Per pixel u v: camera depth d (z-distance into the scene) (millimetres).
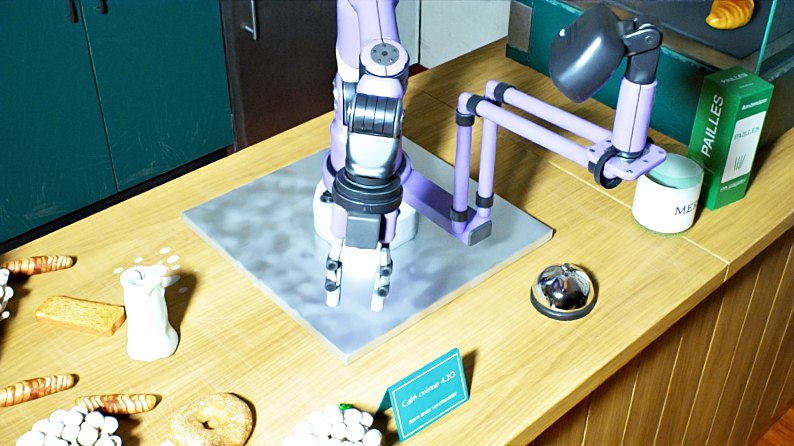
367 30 935
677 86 1533
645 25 836
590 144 1564
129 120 2662
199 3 2653
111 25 2488
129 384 1105
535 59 1741
